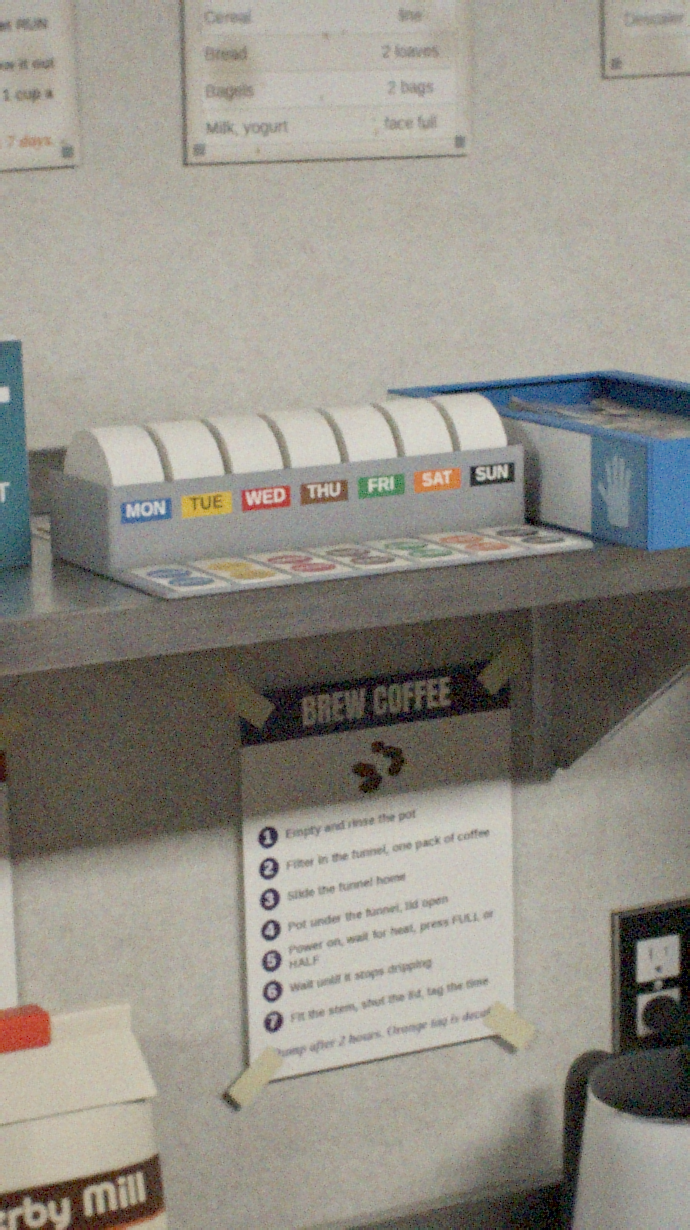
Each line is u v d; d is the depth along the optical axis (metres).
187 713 1.934
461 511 1.734
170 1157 1.982
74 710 1.897
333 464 1.692
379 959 2.022
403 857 2.018
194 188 1.876
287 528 1.684
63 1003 1.927
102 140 1.843
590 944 2.110
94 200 1.847
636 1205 1.915
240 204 1.893
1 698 1.873
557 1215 2.108
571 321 2.019
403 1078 2.056
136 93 1.848
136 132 1.852
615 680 1.983
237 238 1.896
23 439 1.668
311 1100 2.025
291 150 1.898
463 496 1.733
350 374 1.948
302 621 1.622
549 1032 2.106
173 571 1.629
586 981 2.113
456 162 1.959
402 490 1.714
